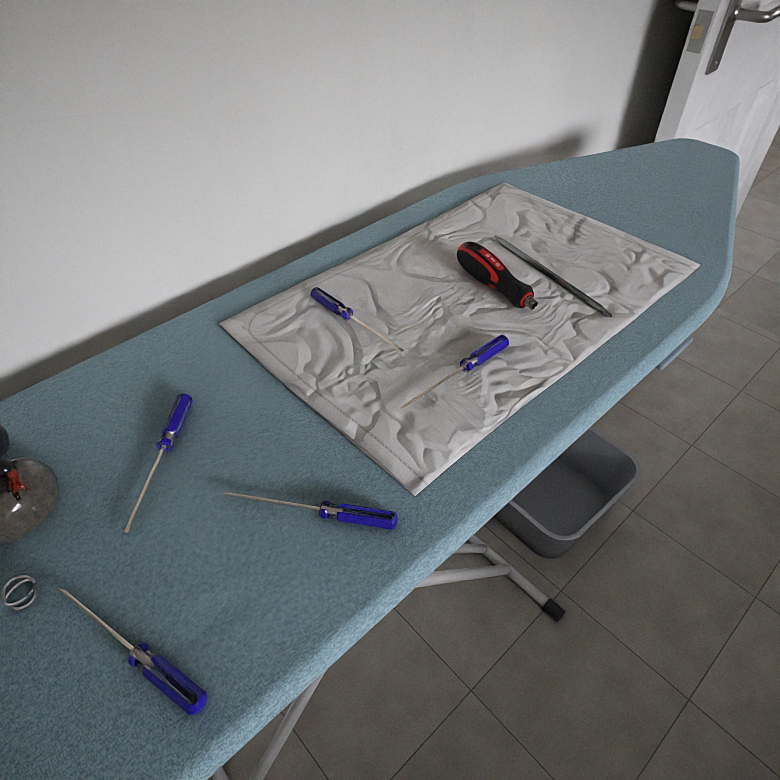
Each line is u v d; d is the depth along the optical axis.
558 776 1.027
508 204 0.726
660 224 0.692
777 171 2.694
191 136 0.547
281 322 0.565
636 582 1.281
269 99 0.582
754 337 1.861
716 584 1.275
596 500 1.431
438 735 1.076
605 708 1.103
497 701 1.115
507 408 0.482
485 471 0.438
